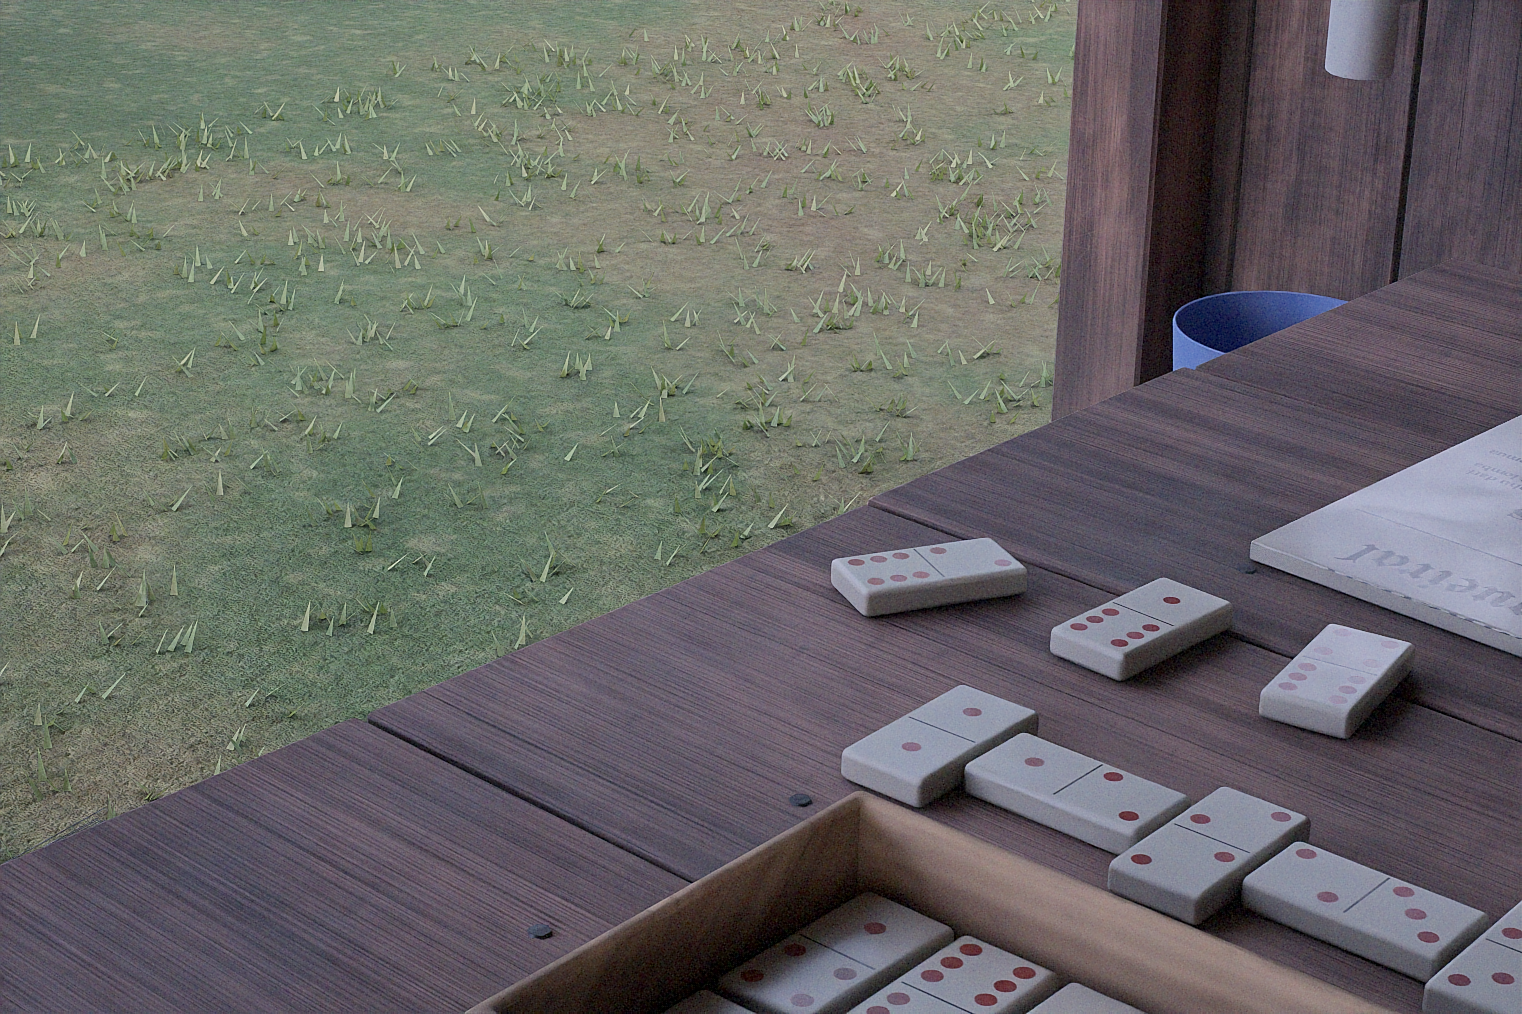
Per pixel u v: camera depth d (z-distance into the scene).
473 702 0.694
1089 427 0.875
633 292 3.302
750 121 4.010
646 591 2.533
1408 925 0.590
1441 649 0.734
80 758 2.219
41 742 2.242
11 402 2.932
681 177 3.725
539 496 2.730
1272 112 2.622
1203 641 0.736
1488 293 1.007
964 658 0.723
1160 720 0.693
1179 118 2.617
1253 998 0.536
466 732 0.680
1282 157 2.628
